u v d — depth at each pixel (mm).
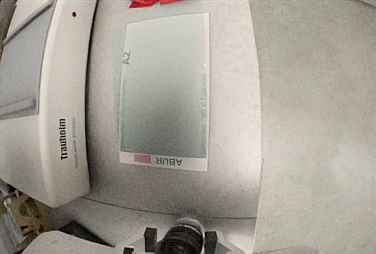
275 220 975
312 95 913
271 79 971
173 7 166
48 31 123
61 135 145
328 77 879
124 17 180
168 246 127
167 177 172
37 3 133
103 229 194
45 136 127
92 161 193
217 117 160
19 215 171
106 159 188
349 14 787
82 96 174
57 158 138
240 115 155
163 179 173
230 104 157
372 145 794
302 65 920
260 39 975
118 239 190
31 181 132
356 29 784
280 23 937
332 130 884
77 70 164
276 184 975
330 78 876
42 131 126
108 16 185
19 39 138
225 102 158
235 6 152
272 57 963
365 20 744
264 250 988
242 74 154
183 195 168
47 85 128
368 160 803
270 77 972
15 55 139
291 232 946
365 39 767
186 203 168
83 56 171
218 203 161
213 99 160
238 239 157
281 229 964
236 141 156
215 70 159
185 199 168
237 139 156
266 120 985
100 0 189
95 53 189
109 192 189
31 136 128
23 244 187
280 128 967
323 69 885
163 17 169
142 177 178
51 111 133
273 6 939
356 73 817
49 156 130
